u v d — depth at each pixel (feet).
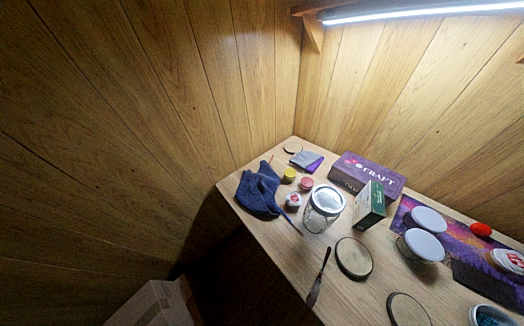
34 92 0.689
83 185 1.063
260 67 1.656
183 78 1.188
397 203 1.576
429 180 1.572
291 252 1.298
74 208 1.087
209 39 1.165
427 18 1.017
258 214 1.585
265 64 1.681
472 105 1.065
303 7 1.231
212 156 1.860
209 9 1.053
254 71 1.630
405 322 0.857
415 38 1.124
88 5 0.673
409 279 1.061
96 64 0.811
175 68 1.112
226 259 3.261
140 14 0.828
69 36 0.683
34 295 1.134
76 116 0.860
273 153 2.480
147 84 1.043
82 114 0.876
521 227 1.140
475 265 1.062
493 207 1.240
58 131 0.831
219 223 2.874
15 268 0.955
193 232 2.423
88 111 0.890
